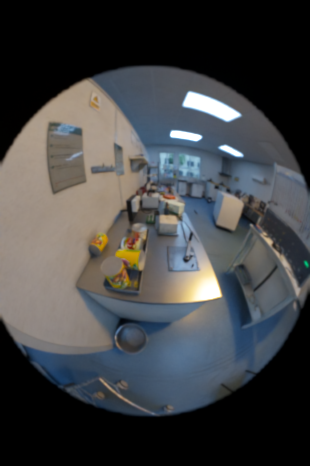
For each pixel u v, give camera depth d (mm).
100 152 400
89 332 322
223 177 4144
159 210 925
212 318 752
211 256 1525
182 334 687
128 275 380
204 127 1260
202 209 3408
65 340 148
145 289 335
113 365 389
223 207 1871
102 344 391
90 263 428
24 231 99
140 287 319
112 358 458
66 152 175
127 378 277
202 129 1416
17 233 72
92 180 411
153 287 340
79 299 331
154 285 347
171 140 2996
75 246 347
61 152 152
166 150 3859
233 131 747
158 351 562
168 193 1598
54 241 229
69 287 284
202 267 395
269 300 341
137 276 368
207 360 358
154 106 756
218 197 2270
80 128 163
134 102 585
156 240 560
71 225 317
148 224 709
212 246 1729
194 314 846
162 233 592
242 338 369
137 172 1446
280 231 309
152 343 638
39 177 111
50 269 201
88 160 328
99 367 322
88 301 396
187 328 732
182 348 557
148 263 432
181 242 539
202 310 864
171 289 330
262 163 1103
